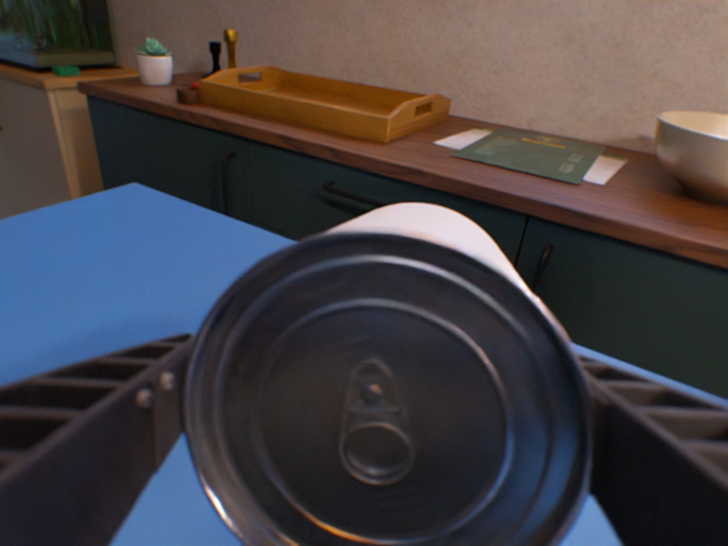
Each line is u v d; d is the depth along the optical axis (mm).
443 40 1088
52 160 1542
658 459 70
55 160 1531
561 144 943
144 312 485
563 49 967
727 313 594
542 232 681
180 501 311
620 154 922
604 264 652
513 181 721
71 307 483
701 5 831
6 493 53
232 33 1171
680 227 607
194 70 1543
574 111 999
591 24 926
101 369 94
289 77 1253
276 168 910
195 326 472
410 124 920
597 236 643
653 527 71
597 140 996
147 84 1161
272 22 1315
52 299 493
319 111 899
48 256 567
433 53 1111
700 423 79
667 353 651
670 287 618
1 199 1875
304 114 919
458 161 793
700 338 622
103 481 73
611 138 981
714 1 820
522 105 1049
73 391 82
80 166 1554
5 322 455
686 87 885
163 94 1085
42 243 593
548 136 1013
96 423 71
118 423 77
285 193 922
